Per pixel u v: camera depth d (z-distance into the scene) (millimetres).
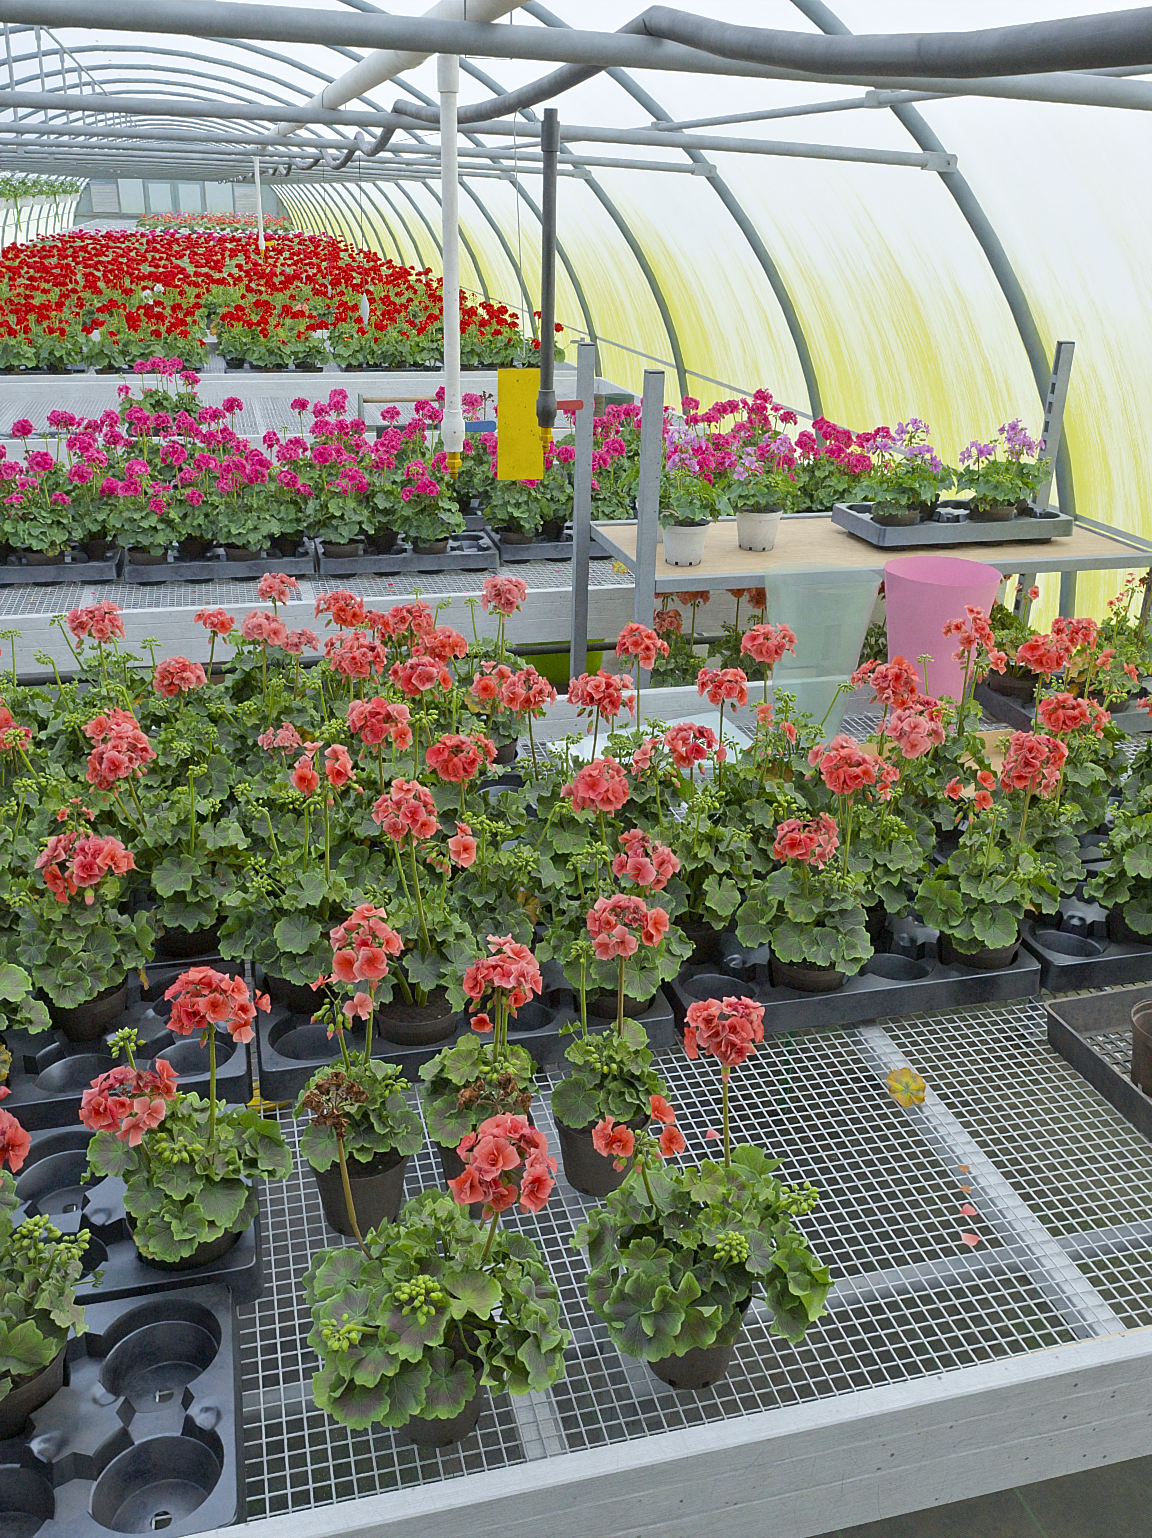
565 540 4162
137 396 7066
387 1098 1407
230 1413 1148
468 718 2300
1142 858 1881
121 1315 1246
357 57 9688
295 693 2241
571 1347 1309
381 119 3800
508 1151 1039
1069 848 1965
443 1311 1093
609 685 1873
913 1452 1182
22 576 3672
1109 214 3813
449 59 2070
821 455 4633
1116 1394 1226
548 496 4106
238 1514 1063
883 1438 1164
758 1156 1290
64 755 2169
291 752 2011
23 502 3635
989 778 1811
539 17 5865
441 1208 1196
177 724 2072
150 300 9574
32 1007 1567
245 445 4142
